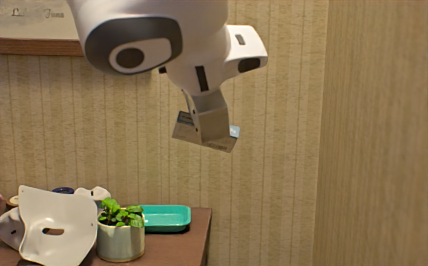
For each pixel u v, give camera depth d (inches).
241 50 29.73
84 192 45.62
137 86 47.91
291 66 46.76
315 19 45.70
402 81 21.80
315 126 47.92
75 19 27.05
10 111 49.10
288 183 49.33
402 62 21.90
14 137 49.68
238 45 29.93
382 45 25.49
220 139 32.41
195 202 50.26
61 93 48.44
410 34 20.89
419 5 19.85
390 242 22.82
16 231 41.68
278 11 45.71
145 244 43.21
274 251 51.02
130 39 25.30
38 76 48.18
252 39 30.53
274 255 51.12
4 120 49.34
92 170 50.05
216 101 30.69
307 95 47.29
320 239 45.60
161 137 48.93
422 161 18.88
